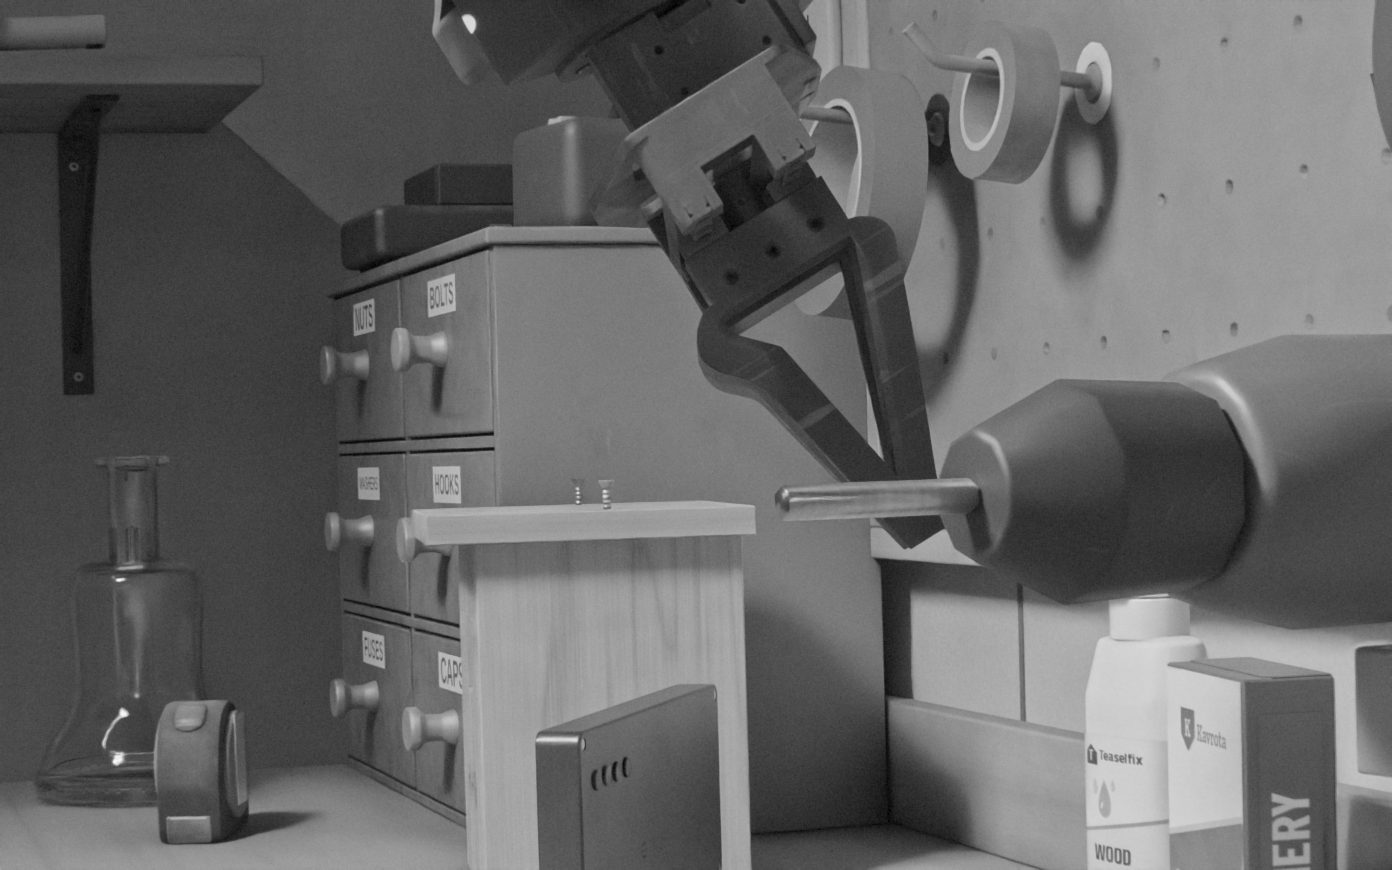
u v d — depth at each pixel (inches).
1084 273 43.01
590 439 50.08
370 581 60.83
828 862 47.38
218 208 79.12
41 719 77.36
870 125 45.92
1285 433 19.70
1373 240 34.99
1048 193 44.16
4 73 67.24
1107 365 42.34
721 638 44.03
